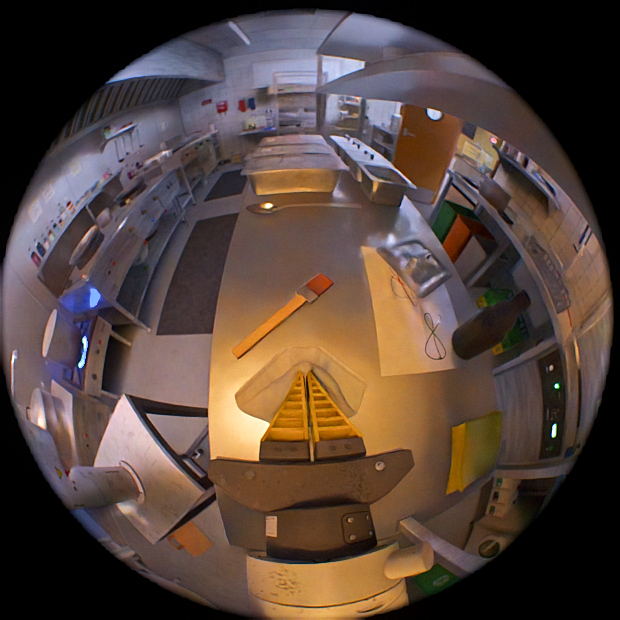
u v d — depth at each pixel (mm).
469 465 191
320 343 326
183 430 961
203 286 1476
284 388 205
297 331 335
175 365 1170
